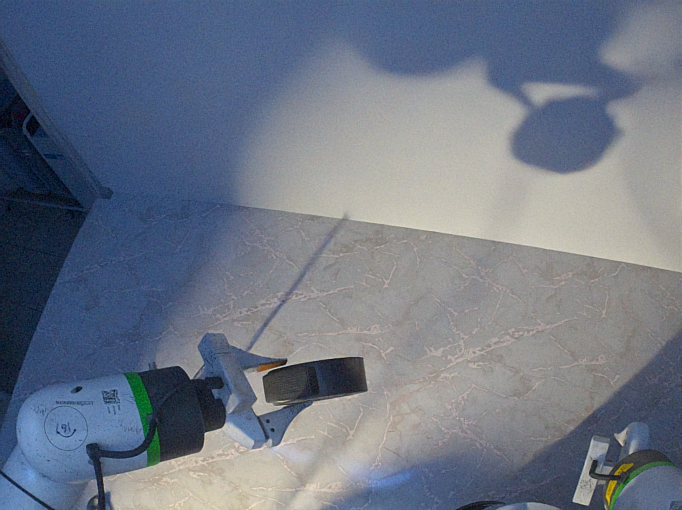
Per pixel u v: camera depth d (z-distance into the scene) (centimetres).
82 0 70.2
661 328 95.9
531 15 58.5
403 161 95.3
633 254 101.8
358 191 108.0
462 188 98.2
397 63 73.5
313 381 54.9
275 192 115.8
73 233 237.0
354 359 58.8
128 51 81.3
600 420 88.3
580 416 89.5
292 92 84.7
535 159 84.7
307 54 75.8
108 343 109.0
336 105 85.5
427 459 89.7
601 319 99.4
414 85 76.9
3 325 213.1
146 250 121.3
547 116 74.6
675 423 84.5
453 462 88.8
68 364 107.1
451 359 99.5
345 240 116.5
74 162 116.8
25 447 34.3
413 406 95.5
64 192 216.9
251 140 99.8
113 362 106.4
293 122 92.1
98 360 107.0
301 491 89.0
